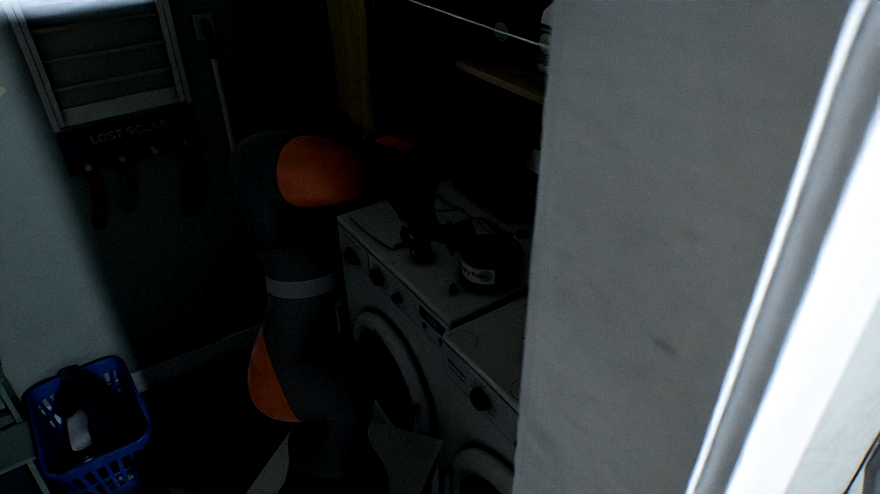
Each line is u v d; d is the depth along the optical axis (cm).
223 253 272.0
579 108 29.5
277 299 110.9
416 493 142.5
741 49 21.9
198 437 258.4
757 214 23.6
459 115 282.6
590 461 38.7
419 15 272.1
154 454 251.4
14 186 213.8
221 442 256.1
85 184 226.8
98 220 231.4
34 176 215.9
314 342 119.3
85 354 257.3
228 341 293.5
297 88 256.0
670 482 32.9
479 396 150.7
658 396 31.5
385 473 144.5
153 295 262.6
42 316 239.9
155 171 239.1
